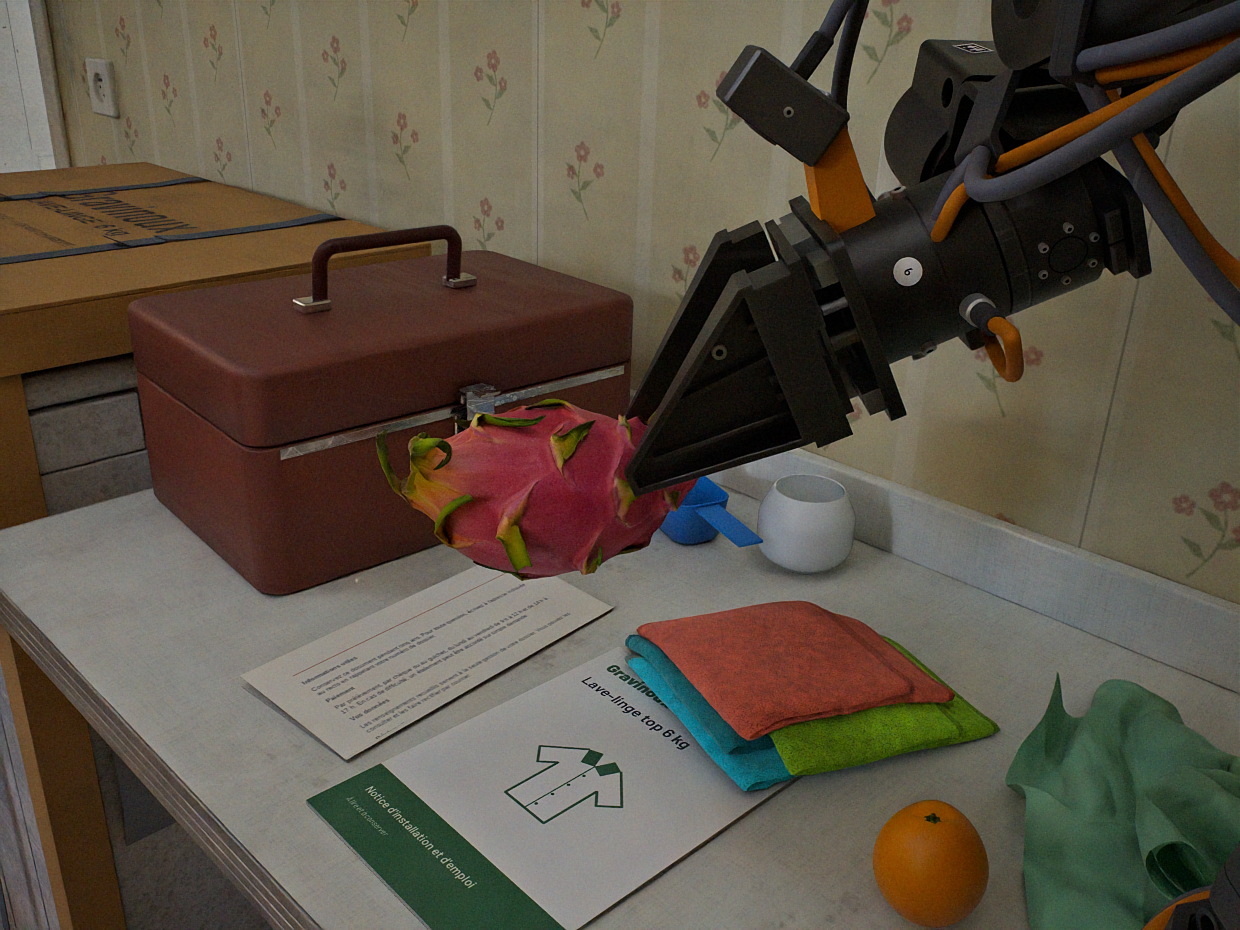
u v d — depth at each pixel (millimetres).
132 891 1035
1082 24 332
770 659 603
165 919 1073
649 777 558
